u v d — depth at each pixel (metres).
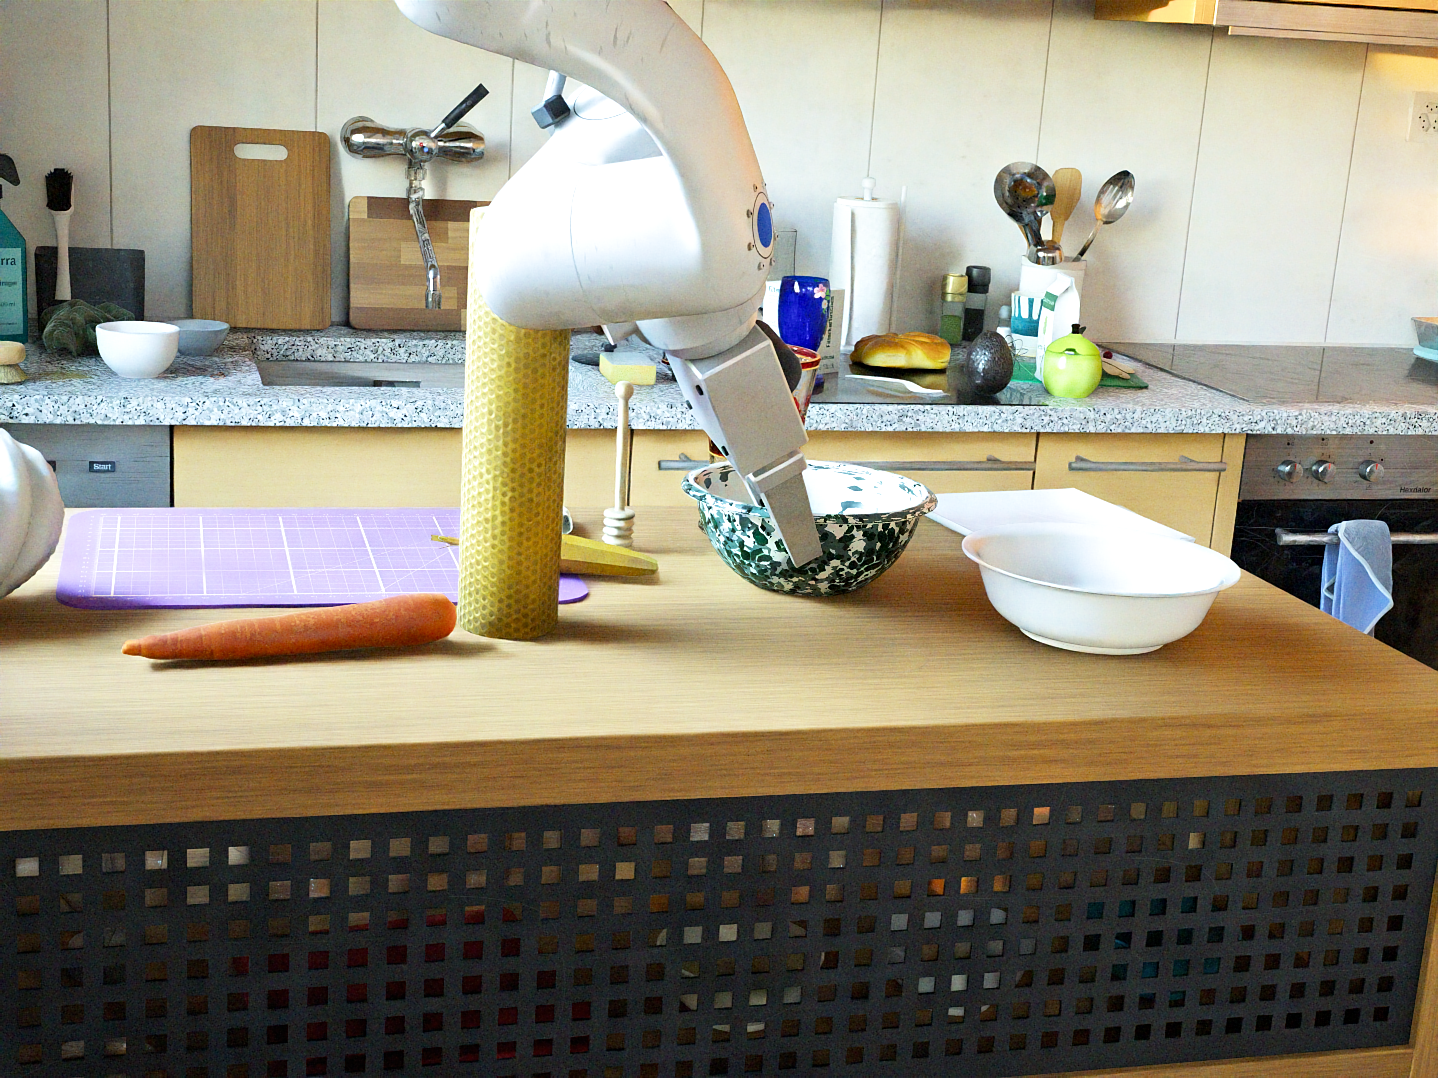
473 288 1.075
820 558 1.198
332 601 1.152
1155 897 1.091
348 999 1.090
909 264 3.428
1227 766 1.074
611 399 2.726
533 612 1.111
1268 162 3.560
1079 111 3.440
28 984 1.127
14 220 3.027
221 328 2.832
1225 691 1.104
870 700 1.050
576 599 1.190
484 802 0.965
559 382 1.090
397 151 3.078
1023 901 1.069
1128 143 3.479
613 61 0.862
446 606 1.084
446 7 0.852
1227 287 3.601
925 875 1.048
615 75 0.863
